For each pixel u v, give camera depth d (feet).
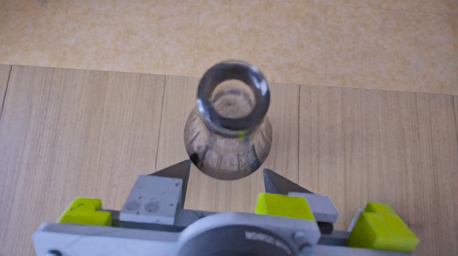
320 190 0.963
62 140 0.971
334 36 3.761
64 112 0.990
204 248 0.293
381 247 0.364
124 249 0.330
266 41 3.722
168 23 3.733
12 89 1.000
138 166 0.962
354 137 1.000
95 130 0.981
